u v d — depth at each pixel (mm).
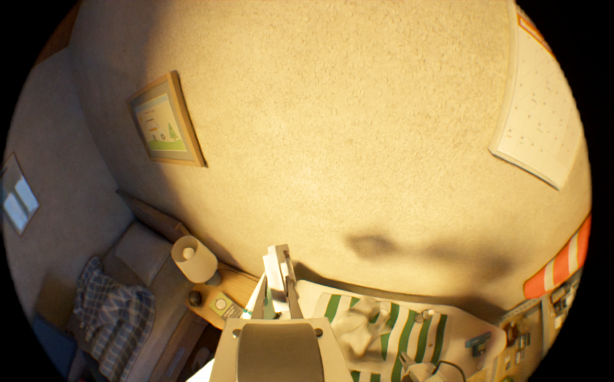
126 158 696
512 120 115
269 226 550
